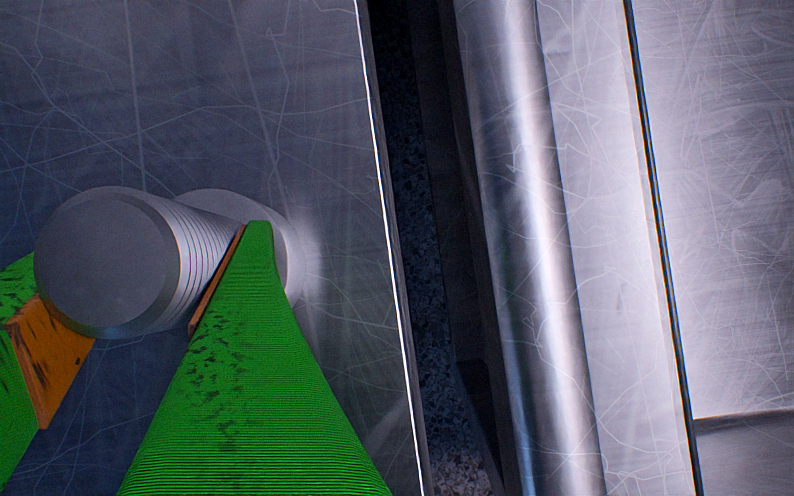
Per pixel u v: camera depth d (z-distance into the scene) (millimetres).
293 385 73
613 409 151
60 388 97
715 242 433
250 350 79
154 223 88
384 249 152
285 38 154
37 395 91
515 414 153
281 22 154
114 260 88
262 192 153
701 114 435
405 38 1061
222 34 154
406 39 1061
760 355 430
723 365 431
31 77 155
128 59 154
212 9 154
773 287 431
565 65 153
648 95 436
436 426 1046
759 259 432
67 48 155
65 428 153
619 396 151
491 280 155
